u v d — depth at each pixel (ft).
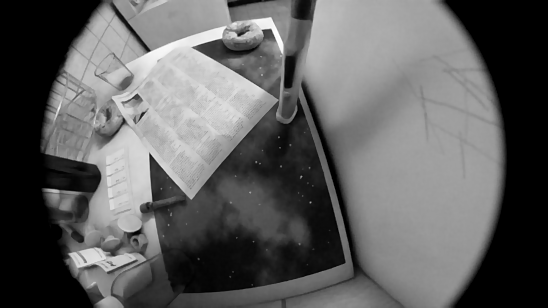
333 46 0.467
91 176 0.621
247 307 0.556
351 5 0.300
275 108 0.769
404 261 0.333
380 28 0.255
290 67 0.404
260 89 0.793
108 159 0.712
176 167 0.704
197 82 0.813
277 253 0.621
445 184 0.209
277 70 0.824
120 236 0.626
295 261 0.613
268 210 0.663
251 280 0.593
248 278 0.595
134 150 0.734
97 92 0.854
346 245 0.628
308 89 0.840
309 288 0.586
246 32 0.844
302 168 0.702
